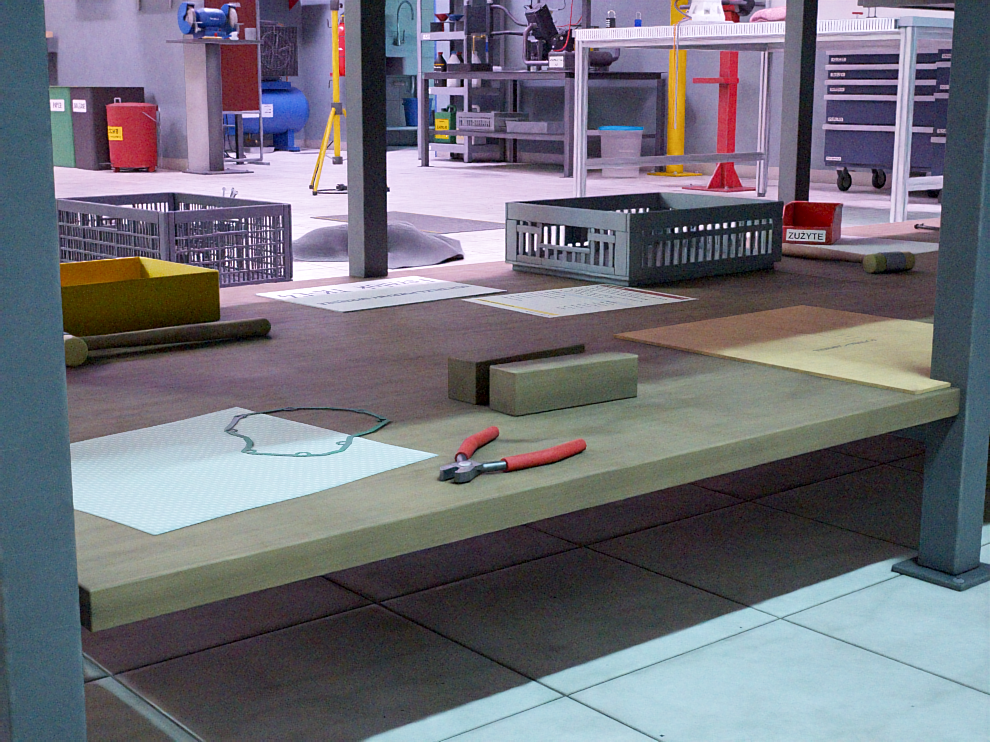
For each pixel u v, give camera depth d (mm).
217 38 8428
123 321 1848
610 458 1241
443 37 9939
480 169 9202
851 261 2566
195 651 1377
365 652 1375
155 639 1405
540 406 1410
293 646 1389
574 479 1180
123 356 1697
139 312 1862
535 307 2077
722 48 6646
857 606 1501
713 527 1767
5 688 882
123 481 1162
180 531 1035
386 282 2324
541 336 1842
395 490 1141
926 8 3377
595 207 2618
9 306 841
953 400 1529
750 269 2498
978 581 1563
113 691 1285
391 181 8037
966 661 1358
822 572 1605
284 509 1089
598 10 9213
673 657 1369
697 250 2383
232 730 1208
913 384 1534
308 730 1209
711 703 1264
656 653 1375
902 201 4966
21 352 850
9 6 814
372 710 1248
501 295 2194
